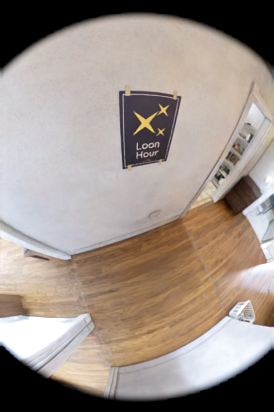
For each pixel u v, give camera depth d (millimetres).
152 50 136
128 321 1060
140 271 1491
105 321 1029
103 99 284
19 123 185
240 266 1451
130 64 184
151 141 533
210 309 1100
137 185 806
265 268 1313
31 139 266
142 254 1630
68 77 157
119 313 1125
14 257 1265
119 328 983
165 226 1892
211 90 307
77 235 1086
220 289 1273
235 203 1941
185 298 1256
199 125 513
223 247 1684
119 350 740
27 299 914
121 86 259
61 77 145
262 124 665
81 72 161
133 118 395
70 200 654
